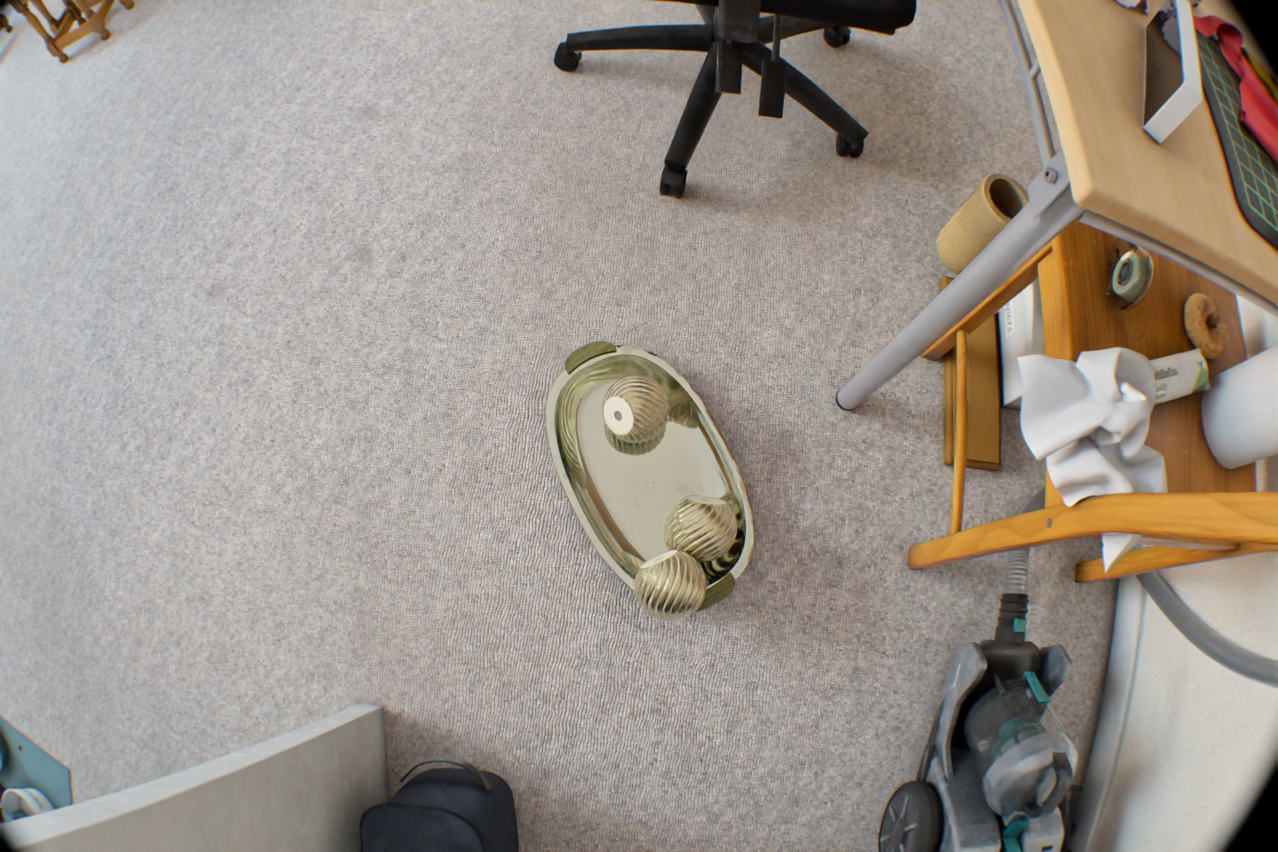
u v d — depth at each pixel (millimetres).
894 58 1249
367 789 824
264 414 1061
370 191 1159
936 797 796
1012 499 1028
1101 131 341
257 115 1216
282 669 962
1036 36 375
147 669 950
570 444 1041
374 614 987
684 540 935
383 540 1015
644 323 1096
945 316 677
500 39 1248
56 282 1134
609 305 1103
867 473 1040
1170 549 734
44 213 1185
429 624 985
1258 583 608
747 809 917
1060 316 638
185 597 984
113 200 1180
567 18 1262
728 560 995
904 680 962
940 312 680
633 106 1200
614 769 935
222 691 948
